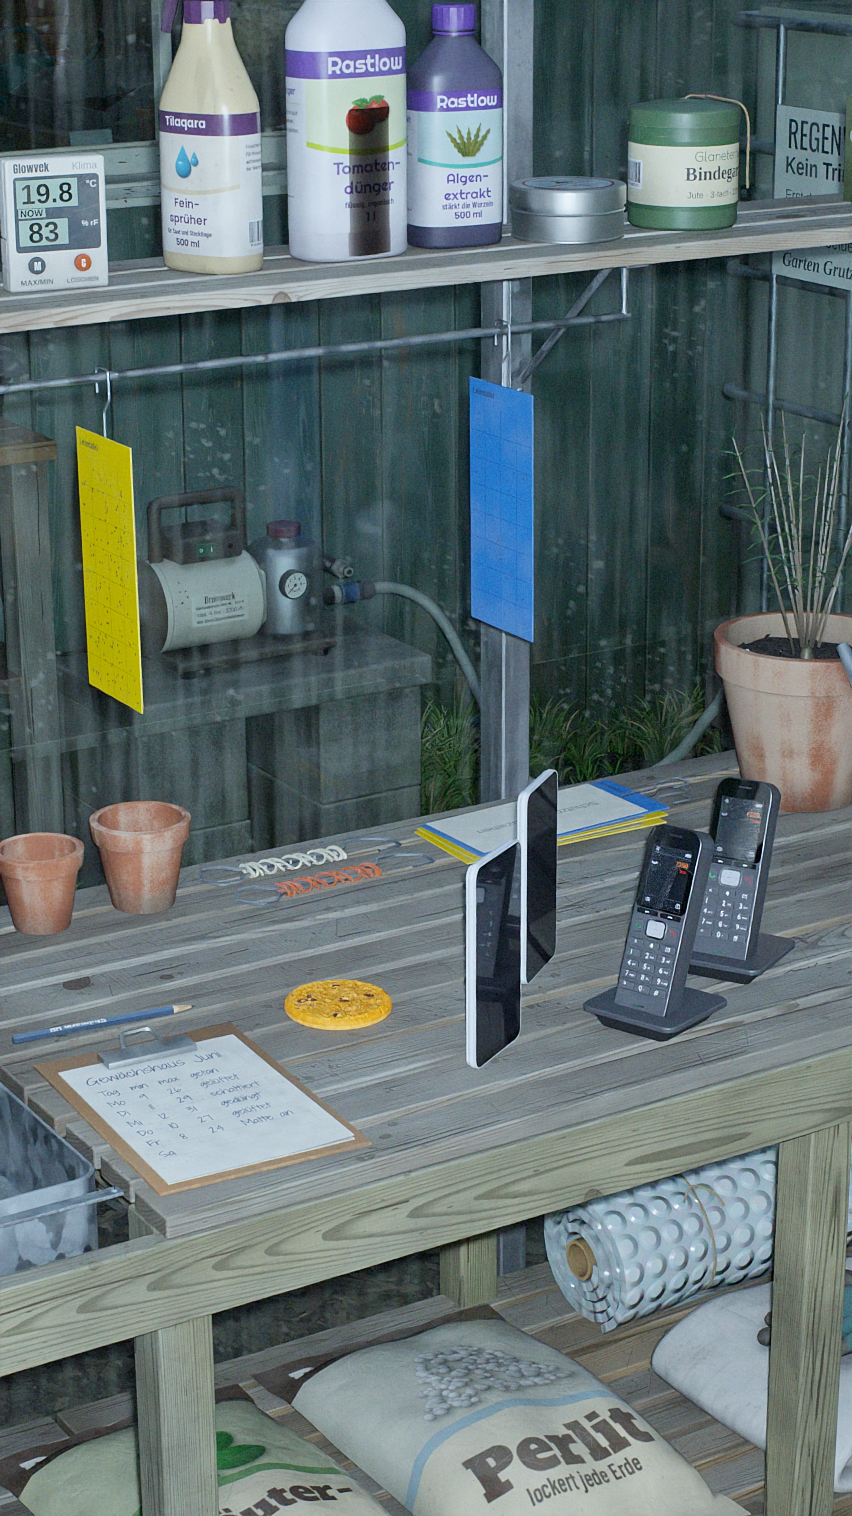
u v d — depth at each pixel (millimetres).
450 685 5269
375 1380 2657
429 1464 2525
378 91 2380
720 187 2565
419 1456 2537
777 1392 2434
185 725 4453
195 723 4462
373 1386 2649
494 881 2183
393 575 5136
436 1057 2232
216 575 4544
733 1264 2865
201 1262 2006
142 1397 2082
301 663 4622
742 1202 2866
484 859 2169
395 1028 2284
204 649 4595
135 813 2557
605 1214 2802
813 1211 2352
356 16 2352
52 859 2509
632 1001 2273
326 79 2354
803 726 2709
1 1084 2181
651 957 2266
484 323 2696
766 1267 2898
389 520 5100
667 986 2255
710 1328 2741
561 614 5359
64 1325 1959
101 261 2291
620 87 5106
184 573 4523
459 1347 2712
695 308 5327
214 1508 2105
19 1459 2617
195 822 4530
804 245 2576
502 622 2548
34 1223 2020
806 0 5270
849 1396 2609
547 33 4995
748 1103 2245
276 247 2492
